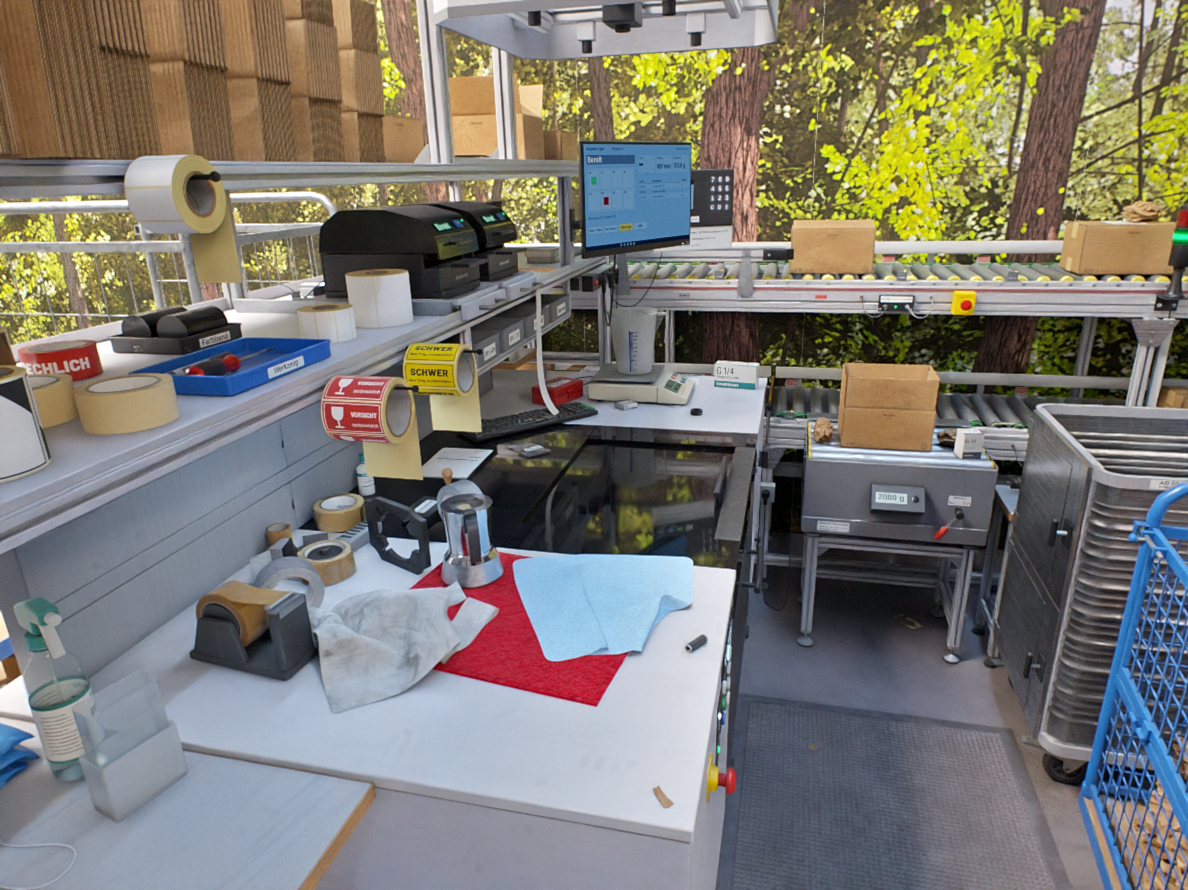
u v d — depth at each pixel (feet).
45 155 2.283
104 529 4.128
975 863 6.726
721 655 4.140
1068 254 9.541
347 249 5.615
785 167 11.114
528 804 3.208
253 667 4.057
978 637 9.971
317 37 3.759
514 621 4.481
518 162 6.463
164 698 3.918
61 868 2.995
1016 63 10.036
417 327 5.132
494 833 3.326
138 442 2.991
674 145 7.847
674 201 8.035
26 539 2.431
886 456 8.837
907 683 9.127
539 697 3.845
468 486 5.549
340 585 4.961
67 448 2.946
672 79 11.088
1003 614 8.573
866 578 10.516
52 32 2.242
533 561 5.160
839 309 9.737
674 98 11.165
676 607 4.571
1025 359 11.191
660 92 11.184
